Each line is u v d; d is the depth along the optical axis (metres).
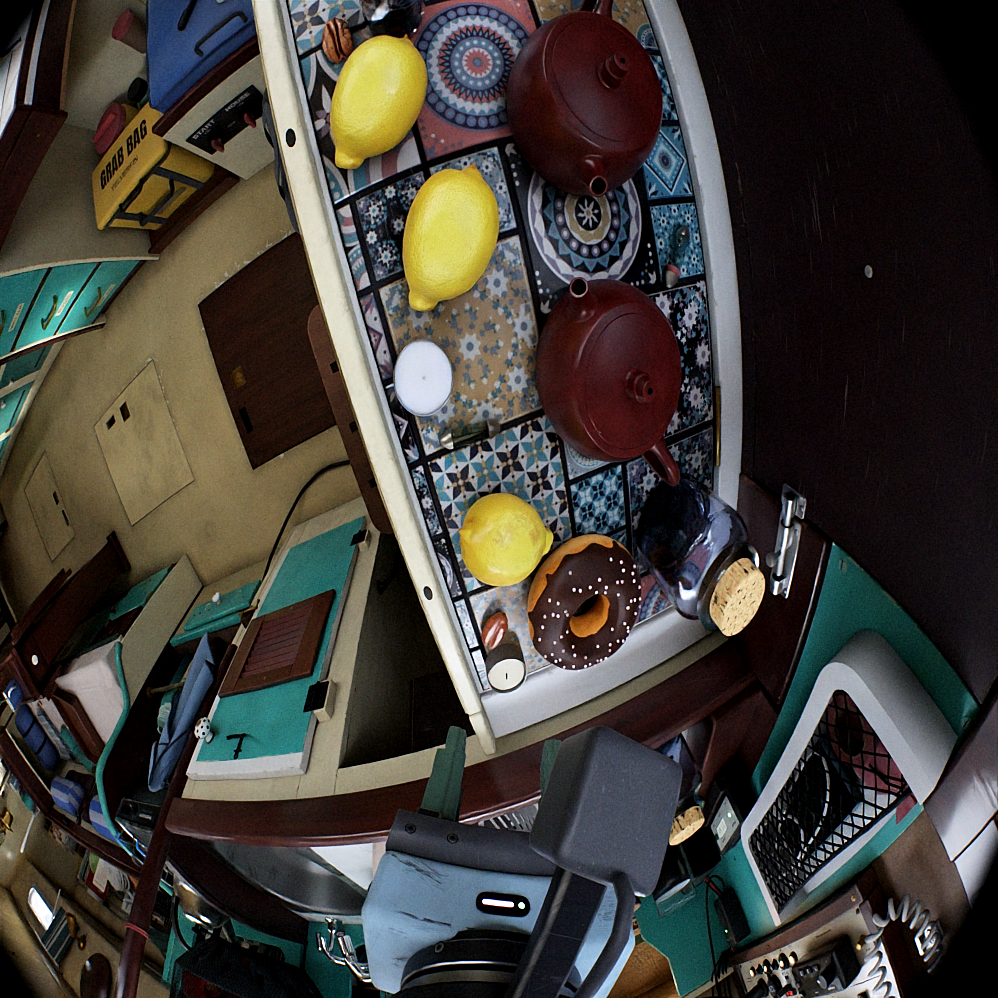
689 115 0.170
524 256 0.206
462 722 0.527
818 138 0.091
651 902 0.453
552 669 0.336
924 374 0.073
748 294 0.210
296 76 0.144
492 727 0.355
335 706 0.494
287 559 0.913
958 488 0.058
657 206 0.197
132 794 0.559
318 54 0.138
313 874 0.570
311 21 0.126
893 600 0.118
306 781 0.397
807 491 0.193
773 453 0.226
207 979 0.220
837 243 0.111
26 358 0.512
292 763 0.404
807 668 0.215
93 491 0.960
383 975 0.079
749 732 0.318
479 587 0.288
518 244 0.202
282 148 0.150
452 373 0.210
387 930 0.077
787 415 0.200
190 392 0.933
